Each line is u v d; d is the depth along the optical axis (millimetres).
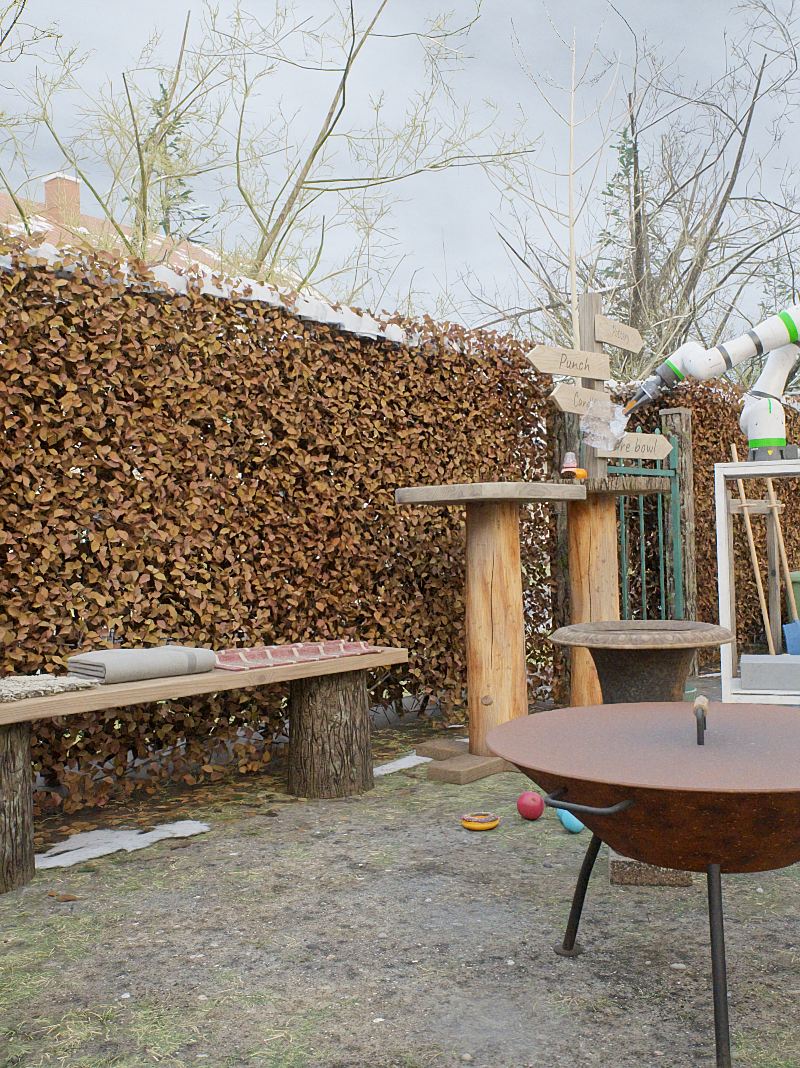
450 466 4373
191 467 3467
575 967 1930
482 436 4574
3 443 3158
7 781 2462
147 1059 1626
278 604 3985
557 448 4961
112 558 3210
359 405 4473
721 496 3827
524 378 4758
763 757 1632
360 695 3343
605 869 2492
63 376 3063
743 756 1643
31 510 3160
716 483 3833
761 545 6633
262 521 3929
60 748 3025
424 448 4569
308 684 3287
